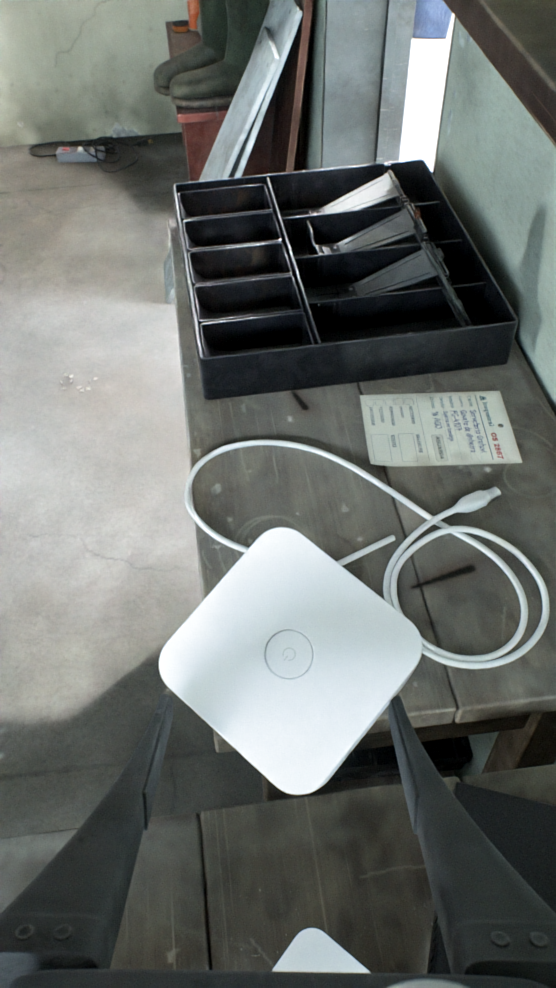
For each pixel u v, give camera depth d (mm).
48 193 2805
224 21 2302
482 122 974
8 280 2466
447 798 256
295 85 1960
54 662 1599
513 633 673
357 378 876
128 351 2228
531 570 709
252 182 1075
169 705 317
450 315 946
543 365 877
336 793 610
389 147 2059
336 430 836
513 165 898
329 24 1829
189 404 867
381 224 1016
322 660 306
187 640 314
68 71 2878
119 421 2046
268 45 1963
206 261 985
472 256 953
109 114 3003
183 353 924
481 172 994
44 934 203
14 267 2512
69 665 1593
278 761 297
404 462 802
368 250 970
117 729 1503
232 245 981
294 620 312
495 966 195
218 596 318
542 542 734
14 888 571
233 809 604
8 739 1496
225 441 829
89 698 1546
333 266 979
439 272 824
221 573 721
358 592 313
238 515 764
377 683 302
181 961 539
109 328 2298
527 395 863
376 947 541
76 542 1795
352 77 1921
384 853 580
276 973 188
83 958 197
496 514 757
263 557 321
